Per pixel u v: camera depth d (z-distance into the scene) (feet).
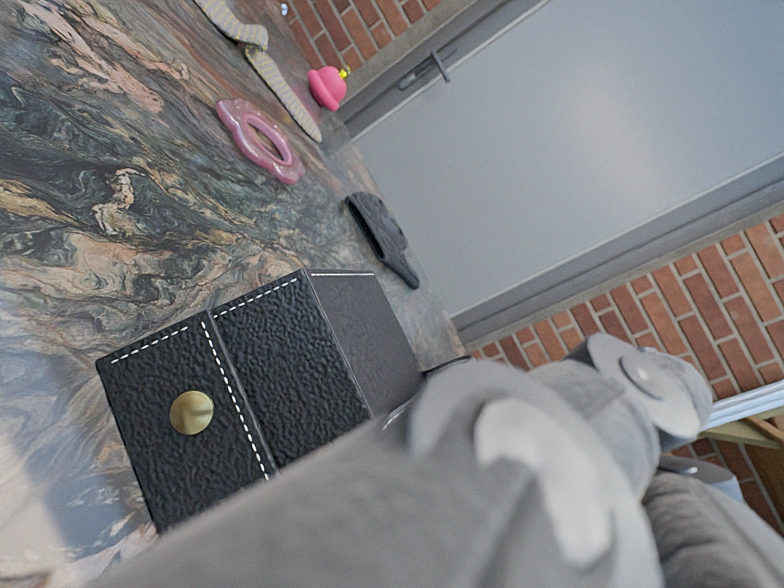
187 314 0.428
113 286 0.360
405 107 3.718
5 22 0.390
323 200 1.116
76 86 0.441
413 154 3.761
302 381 0.337
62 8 0.483
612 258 3.301
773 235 2.599
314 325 0.349
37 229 0.319
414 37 3.332
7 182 0.315
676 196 3.125
